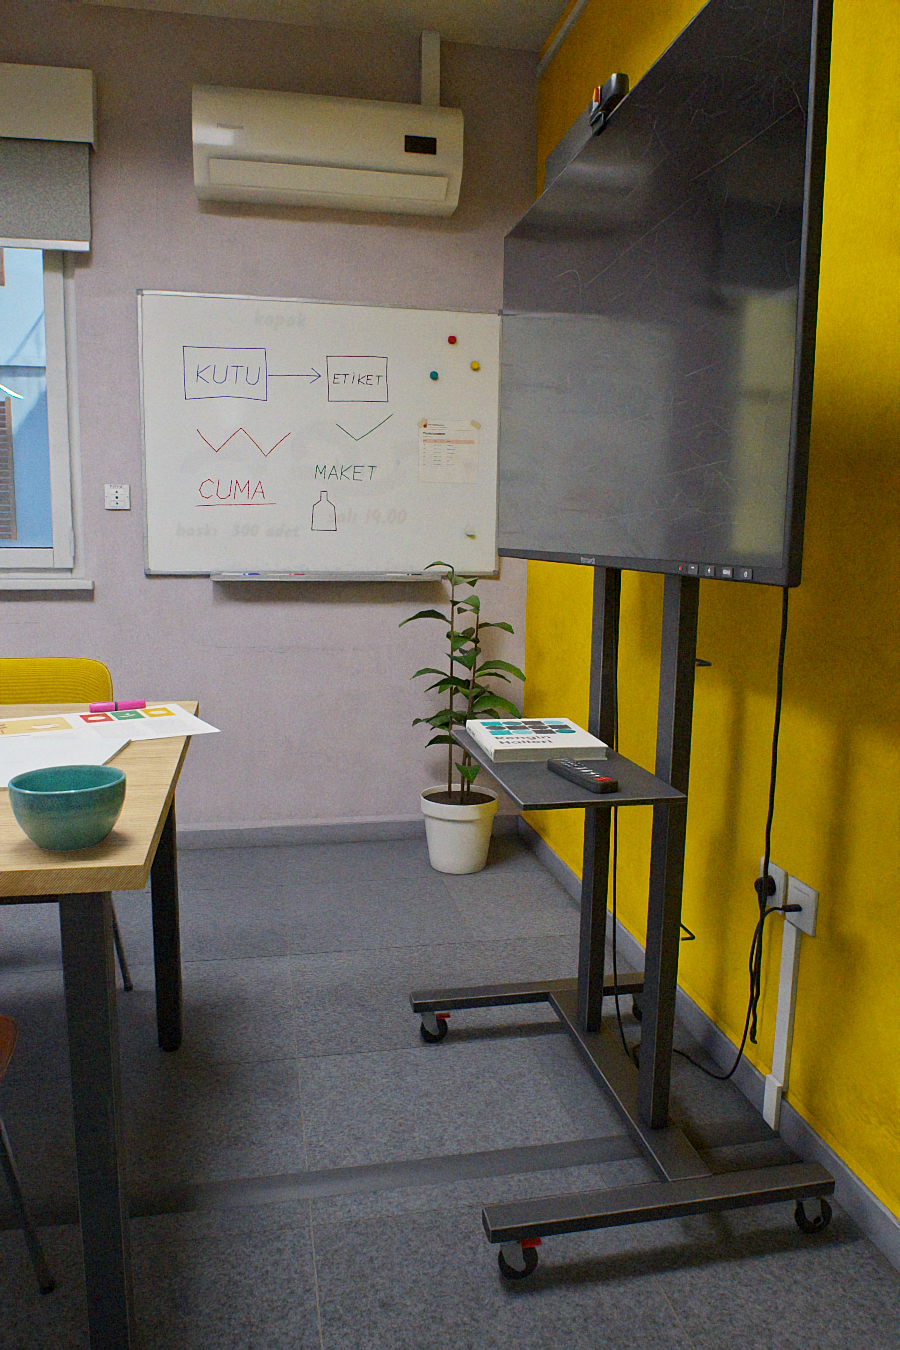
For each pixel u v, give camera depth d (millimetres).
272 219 3005
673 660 1451
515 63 3075
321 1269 1391
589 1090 1863
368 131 2831
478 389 3200
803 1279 1377
